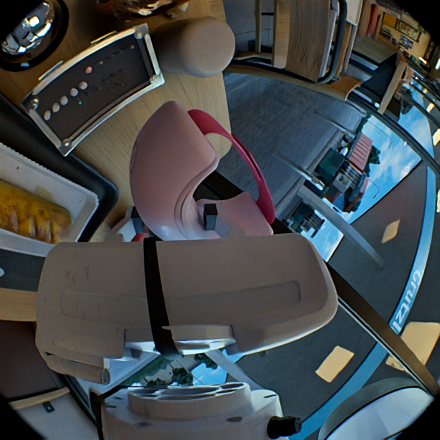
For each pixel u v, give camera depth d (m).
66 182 0.167
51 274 0.077
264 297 0.094
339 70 0.542
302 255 0.114
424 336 0.661
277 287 0.100
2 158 0.081
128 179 0.274
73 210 0.212
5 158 0.085
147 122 0.102
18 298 0.167
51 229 0.160
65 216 0.182
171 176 0.094
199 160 0.091
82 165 0.176
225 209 0.228
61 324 0.059
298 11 0.219
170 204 0.109
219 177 0.571
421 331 0.746
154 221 0.119
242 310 0.088
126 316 0.076
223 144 0.406
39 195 0.149
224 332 0.072
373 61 0.902
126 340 0.064
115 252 0.099
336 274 0.417
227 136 0.104
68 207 0.201
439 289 0.802
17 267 0.151
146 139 0.093
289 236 0.127
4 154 0.081
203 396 0.052
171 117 0.086
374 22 0.357
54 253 0.088
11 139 0.082
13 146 0.088
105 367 0.061
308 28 0.257
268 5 0.635
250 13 0.661
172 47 0.118
